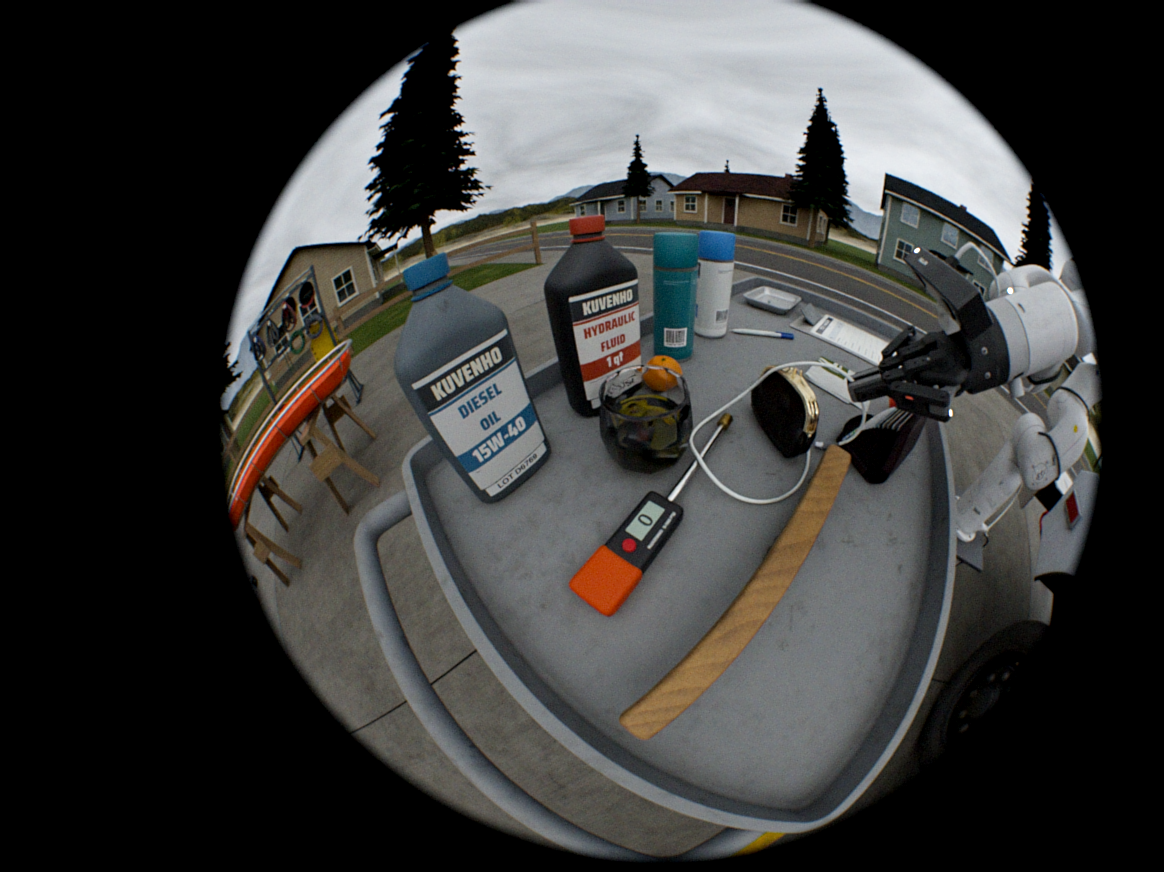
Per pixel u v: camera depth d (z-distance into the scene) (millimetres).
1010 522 670
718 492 259
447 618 653
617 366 314
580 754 66
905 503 228
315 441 1230
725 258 396
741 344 487
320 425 1417
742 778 60
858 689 100
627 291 268
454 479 258
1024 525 569
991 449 1211
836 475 216
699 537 224
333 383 695
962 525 304
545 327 2504
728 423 308
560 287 224
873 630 137
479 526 220
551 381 373
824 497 200
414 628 564
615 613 174
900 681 84
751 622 134
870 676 105
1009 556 508
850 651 130
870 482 252
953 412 1595
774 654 143
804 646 144
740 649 122
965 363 121
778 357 456
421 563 796
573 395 316
